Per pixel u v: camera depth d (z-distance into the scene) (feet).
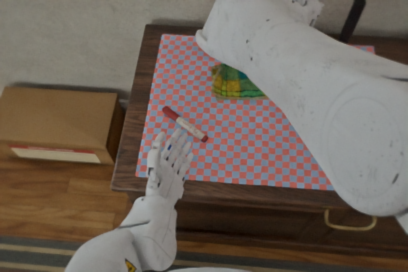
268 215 3.135
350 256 4.045
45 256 4.101
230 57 1.447
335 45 1.047
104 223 4.266
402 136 0.709
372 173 0.779
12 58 4.153
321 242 3.688
